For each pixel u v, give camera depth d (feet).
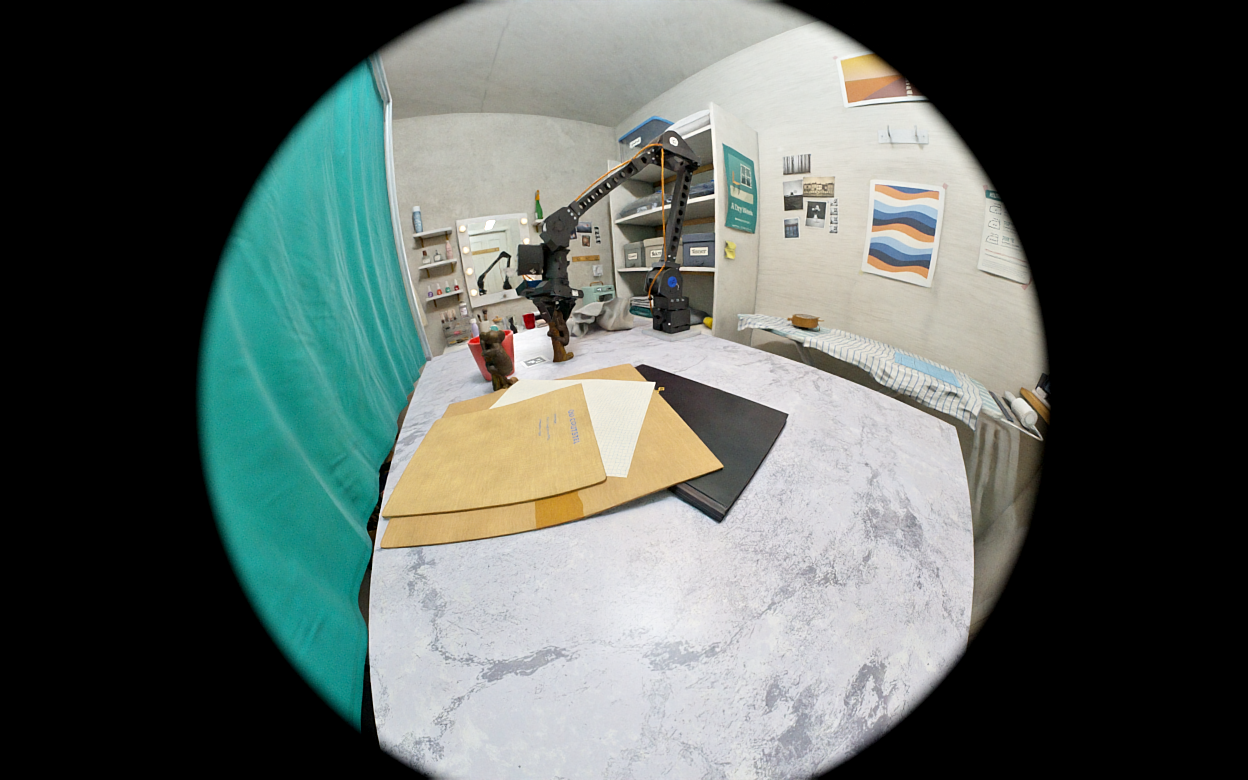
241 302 0.214
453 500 0.752
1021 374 0.849
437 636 0.375
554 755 0.192
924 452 0.721
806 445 0.918
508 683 0.314
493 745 0.190
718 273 3.212
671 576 0.549
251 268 0.226
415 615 0.407
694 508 0.733
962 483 0.510
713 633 0.408
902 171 1.324
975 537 1.370
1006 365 1.016
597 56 2.121
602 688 0.322
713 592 0.496
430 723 0.192
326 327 0.653
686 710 0.270
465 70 1.788
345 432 0.680
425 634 0.371
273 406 0.328
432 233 3.691
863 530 0.534
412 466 0.900
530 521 0.706
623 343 2.285
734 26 1.244
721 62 2.077
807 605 0.410
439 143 3.035
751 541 0.603
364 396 0.896
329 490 0.487
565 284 1.757
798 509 0.664
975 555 1.221
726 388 1.409
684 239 3.524
